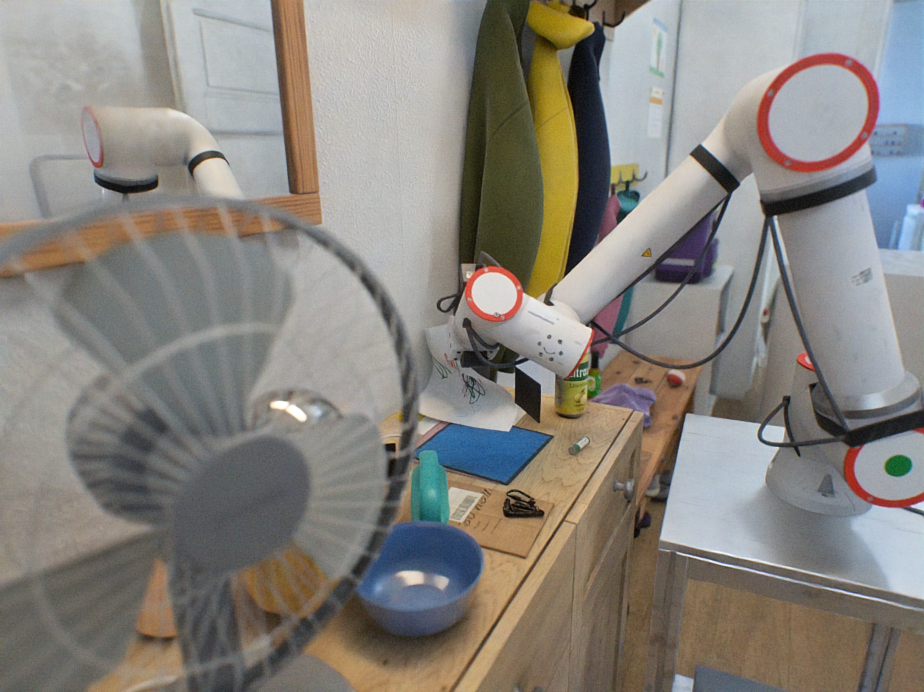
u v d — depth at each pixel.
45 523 0.618
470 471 0.929
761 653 1.659
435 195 1.195
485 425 1.077
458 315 0.878
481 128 1.239
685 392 2.255
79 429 0.273
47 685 0.326
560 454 0.982
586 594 0.915
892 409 0.711
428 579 0.688
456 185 1.263
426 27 1.090
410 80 1.069
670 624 0.877
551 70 1.398
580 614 0.896
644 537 2.157
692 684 1.388
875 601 0.754
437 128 1.168
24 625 0.301
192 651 0.413
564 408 1.104
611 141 2.219
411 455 0.485
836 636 1.713
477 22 1.248
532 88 1.433
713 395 3.244
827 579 0.768
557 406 1.115
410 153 1.100
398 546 0.698
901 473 0.729
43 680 0.323
